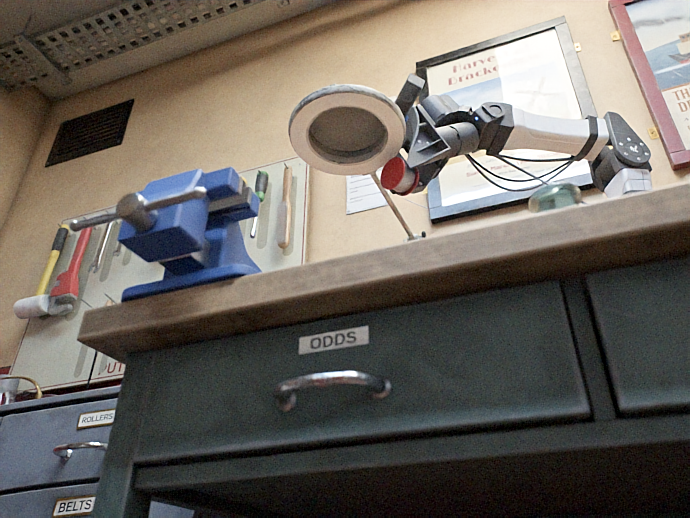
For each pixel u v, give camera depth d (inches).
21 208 78.49
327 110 32.45
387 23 69.83
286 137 65.91
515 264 19.10
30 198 78.97
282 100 69.72
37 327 62.88
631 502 29.80
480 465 21.69
